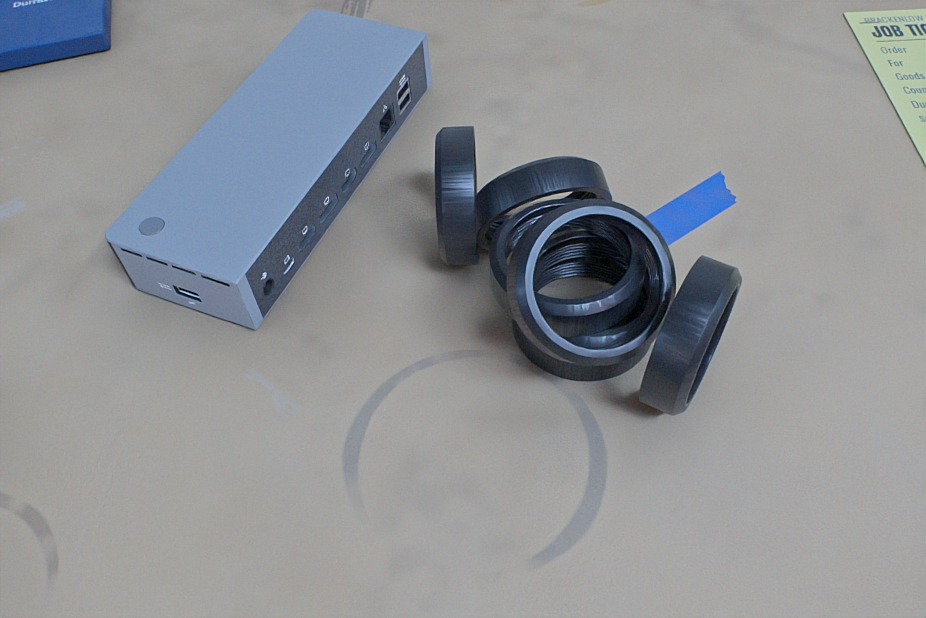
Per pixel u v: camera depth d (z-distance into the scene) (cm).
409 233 40.3
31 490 32.7
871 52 47.2
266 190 37.5
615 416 33.7
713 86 46.1
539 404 34.1
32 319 38.1
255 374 35.7
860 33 48.3
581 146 43.6
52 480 33.0
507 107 45.8
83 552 31.1
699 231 39.6
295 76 42.5
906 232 39.0
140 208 37.1
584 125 44.6
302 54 43.6
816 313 36.4
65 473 33.2
